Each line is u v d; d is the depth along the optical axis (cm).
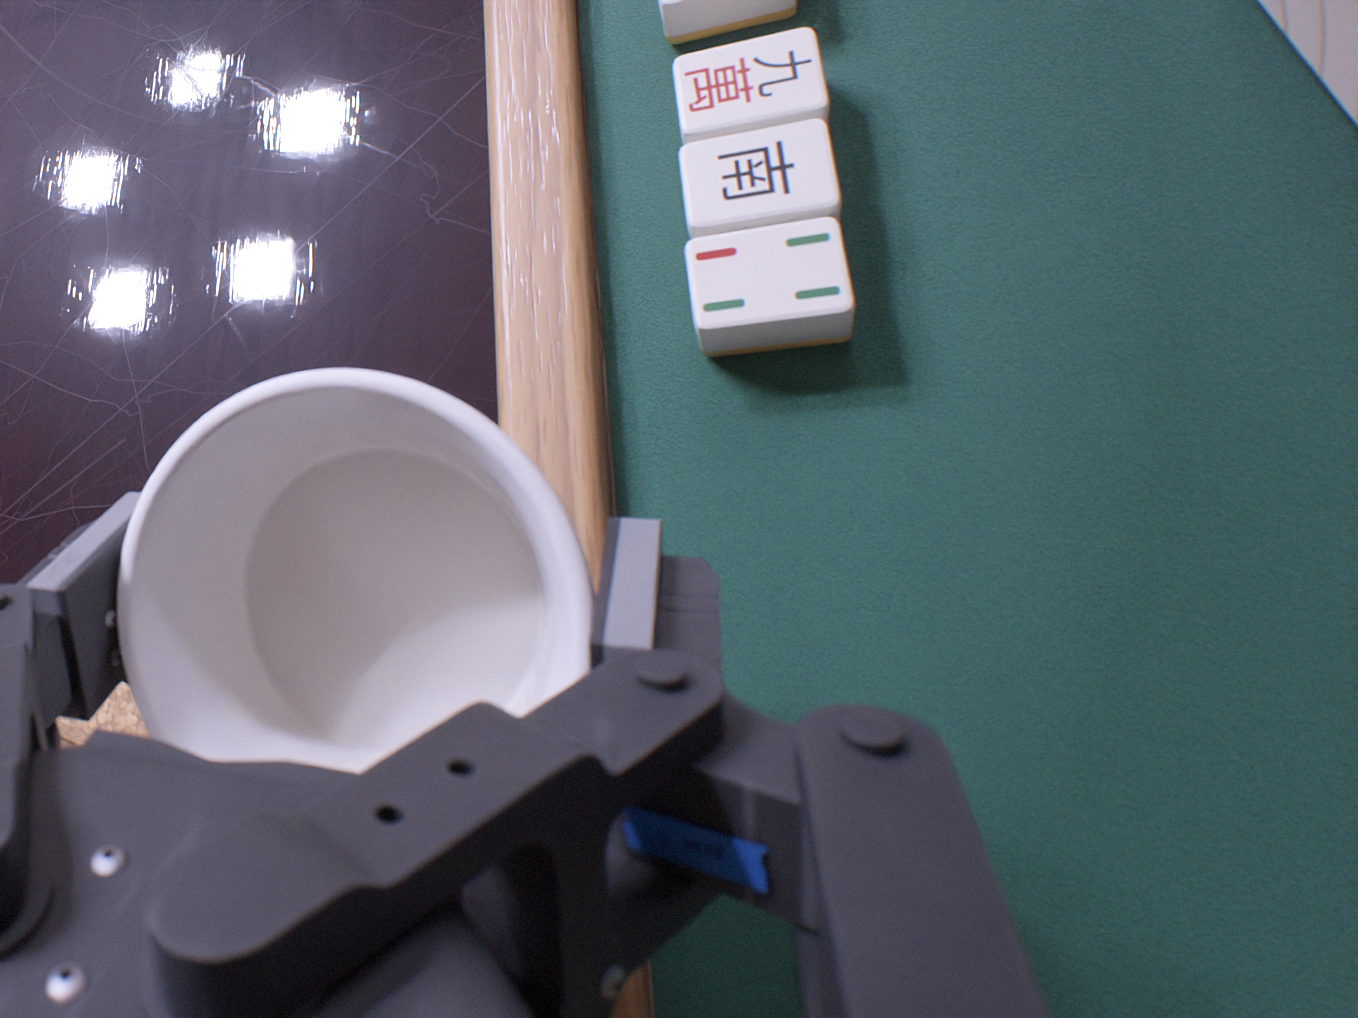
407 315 26.6
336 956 8.4
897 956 8.0
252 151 30.9
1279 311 17.7
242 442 16.9
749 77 21.8
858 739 10.0
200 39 33.5
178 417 28.7
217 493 17.6
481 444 14.7
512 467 14.5
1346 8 17.0
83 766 11.7
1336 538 16.4
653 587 13.4
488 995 8.3
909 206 21.0
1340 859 15.2
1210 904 15.6
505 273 23.4
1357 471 16.6
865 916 8.3
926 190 20.9
